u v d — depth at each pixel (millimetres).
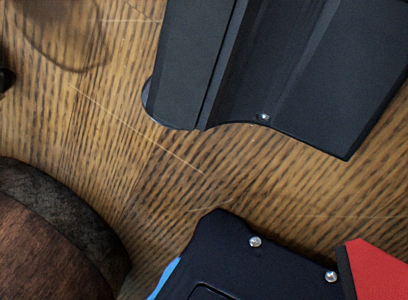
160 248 400
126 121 324
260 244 313
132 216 391
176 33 215
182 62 224
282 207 300
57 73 329
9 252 378
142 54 281
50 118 365
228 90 232
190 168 321
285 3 200
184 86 232
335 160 259
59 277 384
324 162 263
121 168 359
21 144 409
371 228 275
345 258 115
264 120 250
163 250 399
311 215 292
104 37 288
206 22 205
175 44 219
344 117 230
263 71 227
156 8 257
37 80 345
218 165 306
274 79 230
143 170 347
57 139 377
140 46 278
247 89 235
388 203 258
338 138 239
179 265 313
